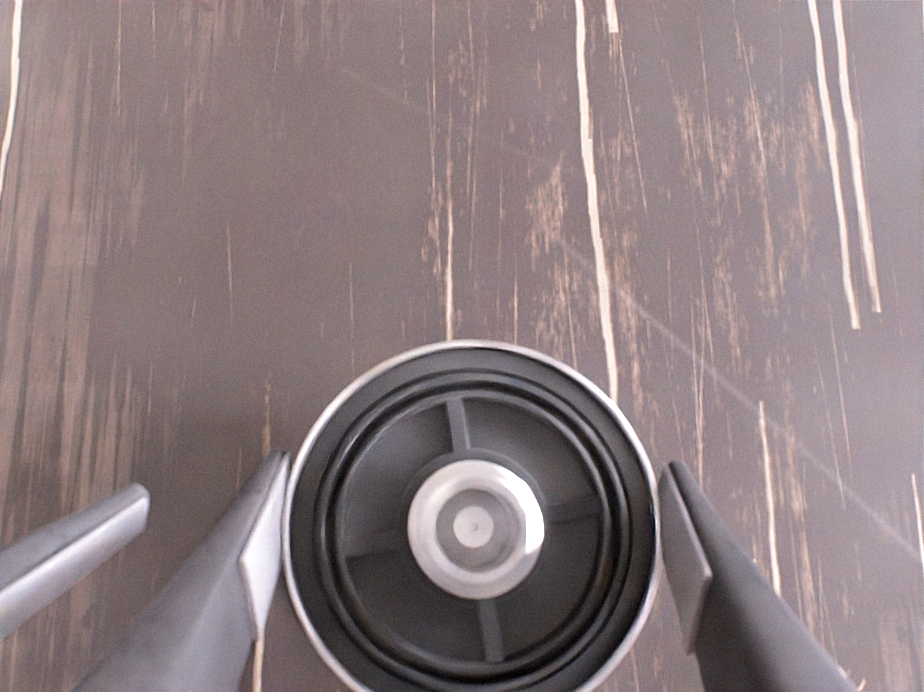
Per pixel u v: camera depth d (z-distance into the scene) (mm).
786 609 119
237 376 280
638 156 302
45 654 260
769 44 314
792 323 290
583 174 300
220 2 311
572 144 303
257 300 286
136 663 107
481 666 146
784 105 308
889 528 275
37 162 295
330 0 313
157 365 280
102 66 304
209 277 288
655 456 278
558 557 155
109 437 275
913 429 283
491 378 158
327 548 152
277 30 309
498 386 162
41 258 288
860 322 291
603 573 150
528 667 151
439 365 162
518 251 293
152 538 268
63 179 294
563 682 149
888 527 275
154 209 293
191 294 286
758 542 273
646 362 285
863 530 275
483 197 297
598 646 151
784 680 106
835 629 268
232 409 278
